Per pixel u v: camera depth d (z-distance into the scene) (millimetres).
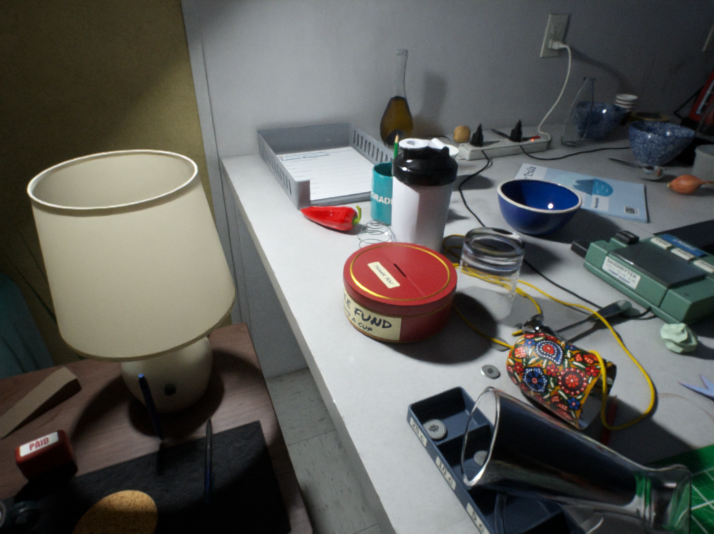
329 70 1126
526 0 1242
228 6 971
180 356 673
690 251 729
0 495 604
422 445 453
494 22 1237
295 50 1070
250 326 1437
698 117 1446
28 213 1021
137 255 516
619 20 1401
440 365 547
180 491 612
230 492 613
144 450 667
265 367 1520
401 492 411
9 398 739
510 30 1269
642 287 647
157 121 1030
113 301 529
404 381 524
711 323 632
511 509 398
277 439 690
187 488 616
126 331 549
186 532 568
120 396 749
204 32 978
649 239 763
